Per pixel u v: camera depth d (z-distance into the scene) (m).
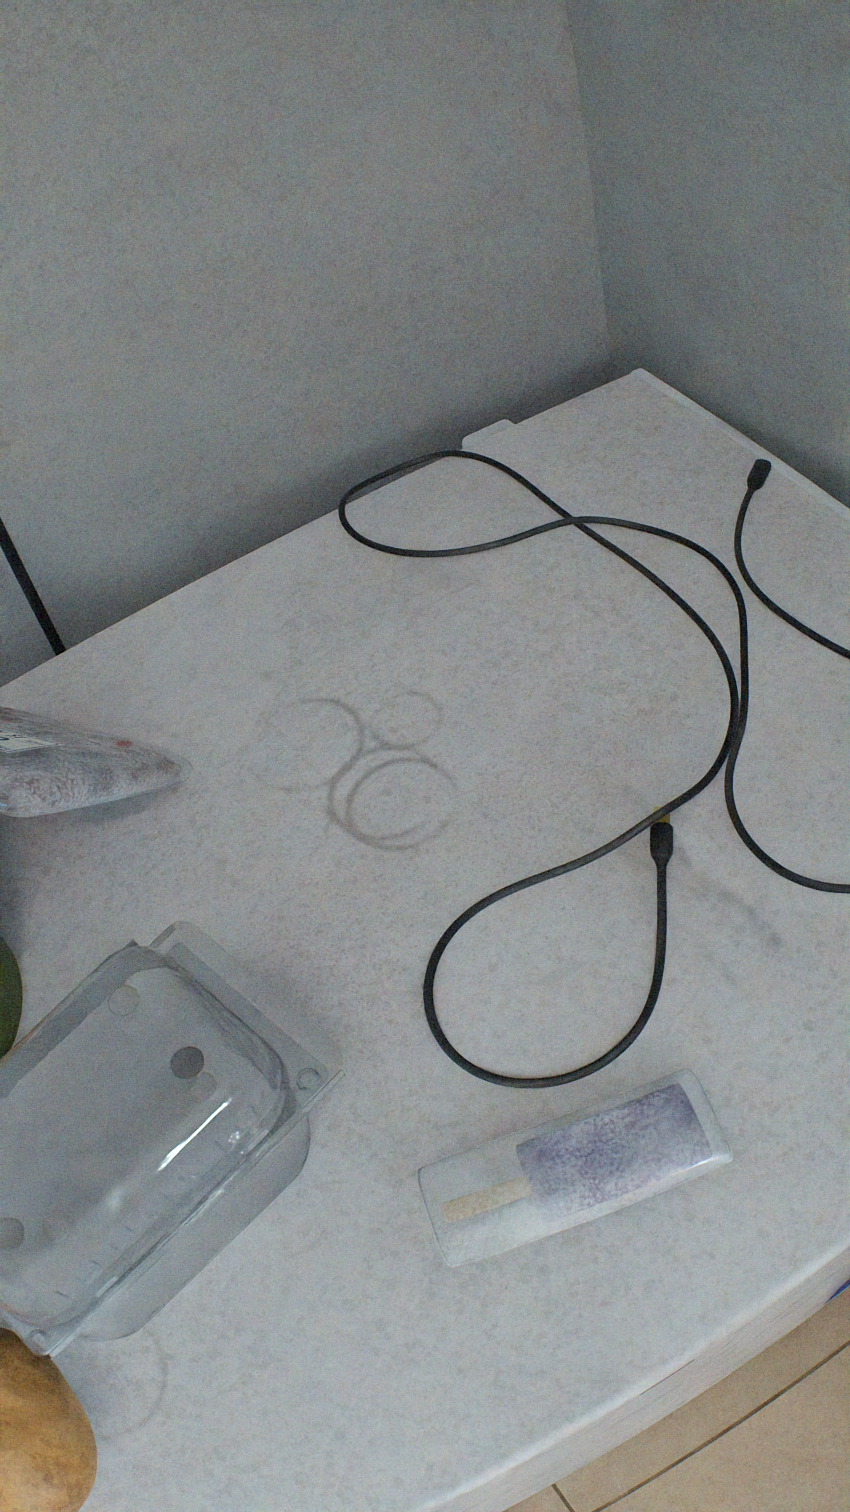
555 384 0.909
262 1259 0.452
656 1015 0.498
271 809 0.614
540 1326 0.413
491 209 0.766
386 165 0.701
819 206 0.589
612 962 0.520
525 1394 0.395
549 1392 0.393
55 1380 0.387
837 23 0.478
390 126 0.681
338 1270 0.444
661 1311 0.408
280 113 0.638
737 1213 0.429
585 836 0.568
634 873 0.549
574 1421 0.383
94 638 0.735
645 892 0.541
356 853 0.586
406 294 0.782
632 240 0.788
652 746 0.597
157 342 0.709
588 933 0.532
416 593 0.705
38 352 0.667
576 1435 0.526
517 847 0.571
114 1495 0.382
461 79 0.679
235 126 0.630
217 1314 0.437
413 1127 0.483
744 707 0.596
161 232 0.656
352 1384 0.408
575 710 0.622
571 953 0.527
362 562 0.734
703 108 0.624
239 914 0.574
